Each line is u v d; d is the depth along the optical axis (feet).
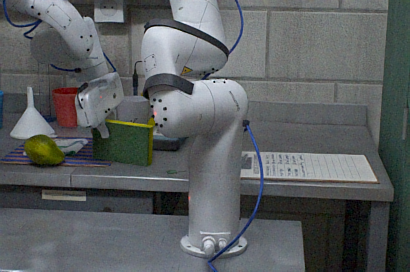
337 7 6.853
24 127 6.343
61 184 5.404
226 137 4.329
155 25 4.230
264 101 7.076
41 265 4.301
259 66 7.050
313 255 7.442
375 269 5.347
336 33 6.904
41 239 4.685
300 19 6.905
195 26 4.291
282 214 7.379
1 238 4.693
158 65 4.164
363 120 7.006
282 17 6.917
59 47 5.086
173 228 4.900
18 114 7.299
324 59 6.973
